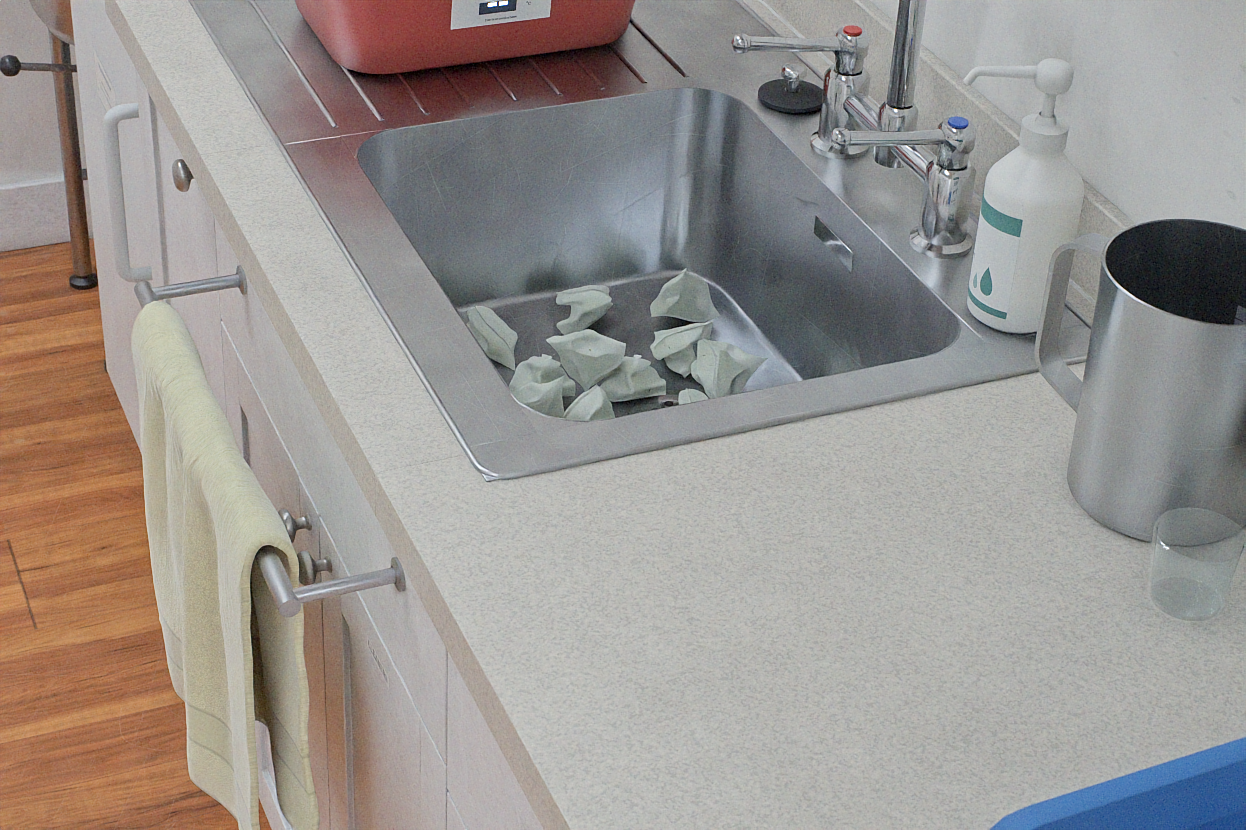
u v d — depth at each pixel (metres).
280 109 1.965
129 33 2.101
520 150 2.006
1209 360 1.410
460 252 2.034
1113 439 1.476
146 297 1.892
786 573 1.456
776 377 1.997
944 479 1.553
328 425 1.630
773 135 1.976
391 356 1.647
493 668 1.364
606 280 2.114
